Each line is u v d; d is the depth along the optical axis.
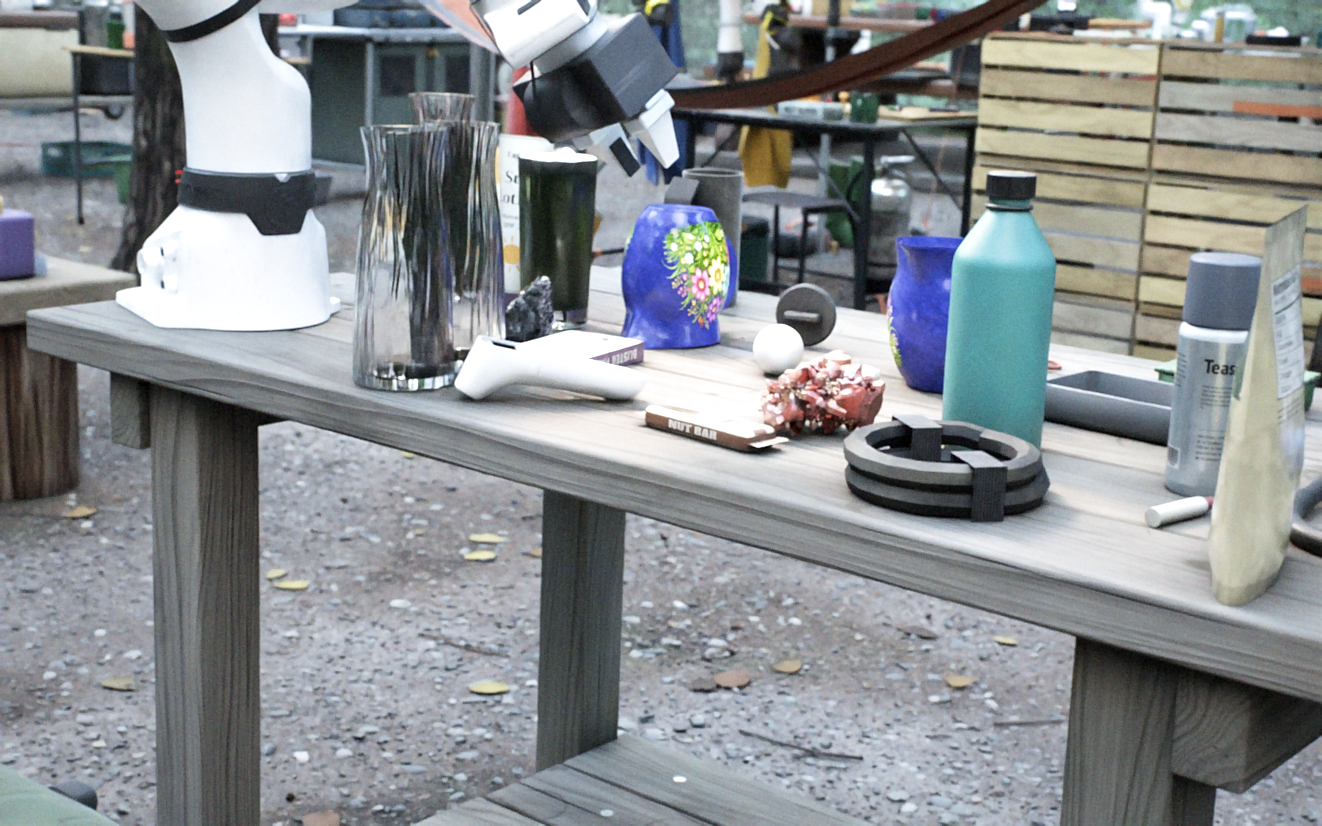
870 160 5.309
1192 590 1.069
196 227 1.694
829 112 5.389
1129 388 1.508
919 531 1.161
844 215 7.976
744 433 1.331
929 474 1.183
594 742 2.175
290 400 1.526
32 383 3.845
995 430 1.336
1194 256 1.251
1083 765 1.135
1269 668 1.021
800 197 6.150
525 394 1.492
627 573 3.559
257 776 1.786
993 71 4.931
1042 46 4.831
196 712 1.722
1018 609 1.115
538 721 2.192
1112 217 4.776
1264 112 4.486
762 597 3.464
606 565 2.136
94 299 3.877
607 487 1.315
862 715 2.930
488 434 1.384
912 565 1.159
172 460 1.689
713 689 3.014
